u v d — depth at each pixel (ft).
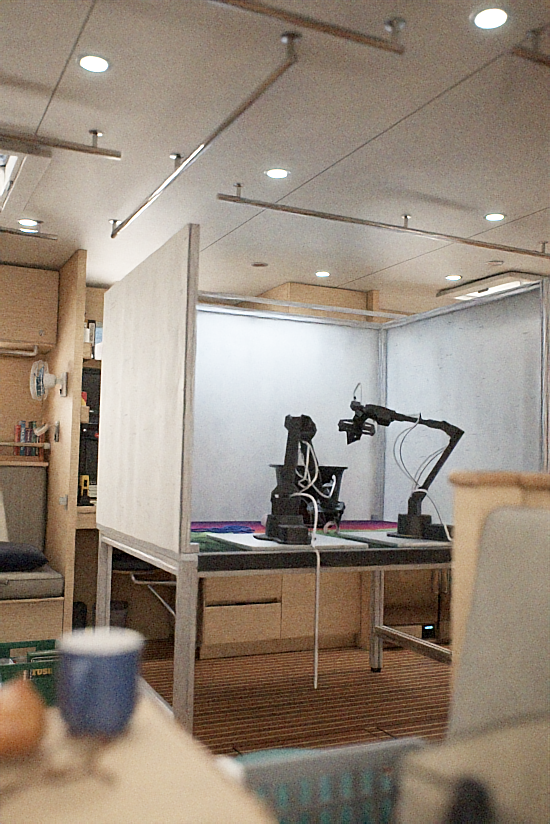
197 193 9.622
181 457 7.750
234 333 12.192
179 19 5.834
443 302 15.616
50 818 1.960
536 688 3.235
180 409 7.849
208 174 8.974
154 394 8.765
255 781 3.284
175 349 8.111
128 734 2.572
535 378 10.021
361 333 13.138
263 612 13.619
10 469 13.337
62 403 12.879
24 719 2.281
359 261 12.637
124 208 10.271
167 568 8.162
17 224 11.104
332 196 9.603
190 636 7.738
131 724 2.670
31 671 10.448
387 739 9.622
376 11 5.666
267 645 13.805
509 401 10.434
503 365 10.567
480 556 3.767
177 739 2.538
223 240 11.639
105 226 11.090
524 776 2.497
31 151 8.207
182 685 7.684
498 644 3.493
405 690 11.744
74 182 9.349
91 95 7.094
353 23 5.827
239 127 7.691
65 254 12.678
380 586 12.844
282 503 8.943
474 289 13.846
